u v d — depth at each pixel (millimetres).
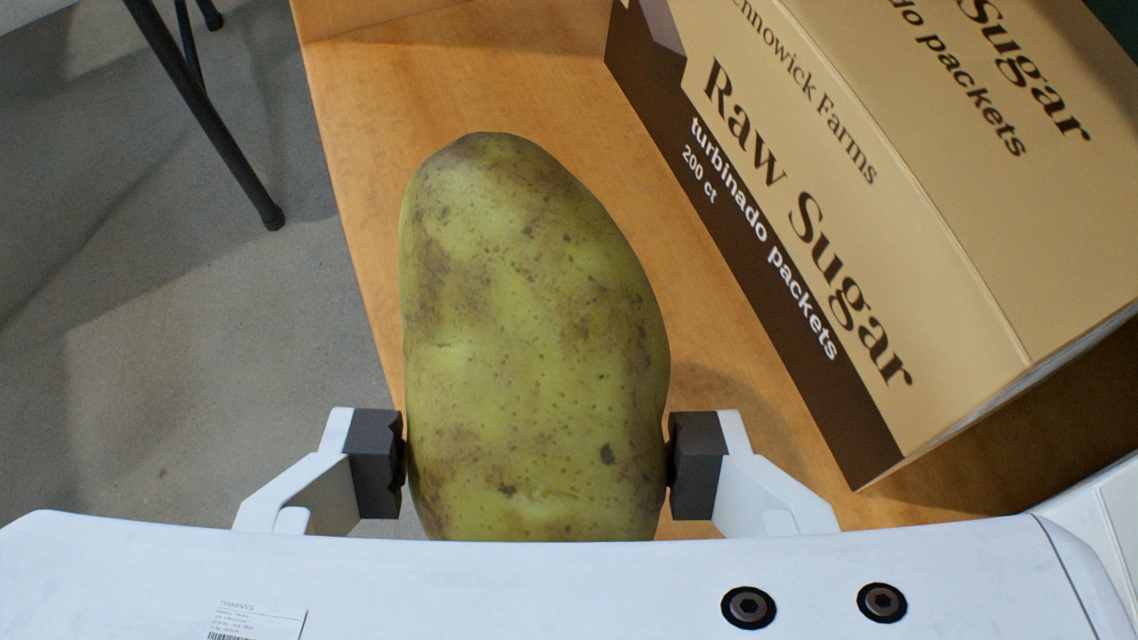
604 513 149
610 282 148
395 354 242
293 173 922
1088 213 164
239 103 965
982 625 104
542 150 157
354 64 292
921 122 169
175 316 829
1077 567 112
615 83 296
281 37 1020
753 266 248
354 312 850
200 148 930
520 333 145
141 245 864
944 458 241
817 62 178
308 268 868
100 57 993
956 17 189
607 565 116
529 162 153
